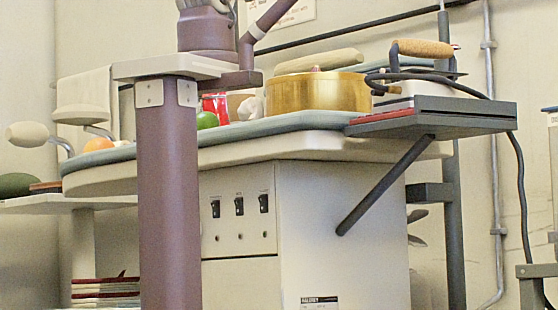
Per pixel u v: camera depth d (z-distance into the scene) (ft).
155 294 7.368
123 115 14.358
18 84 15.227
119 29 14.469
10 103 15.143
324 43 11.824
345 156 8.788
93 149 10.423
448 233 9.439
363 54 11.423
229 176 9.161
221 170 9.235
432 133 8.369
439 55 8.404
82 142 14.465
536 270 7.810
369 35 11.371
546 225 9.827
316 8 11.922
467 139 10.461
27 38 15.352
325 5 11.828
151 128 7.449
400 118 7.970
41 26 15.477
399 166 8.533
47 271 15.226
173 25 13.668
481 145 10.345
